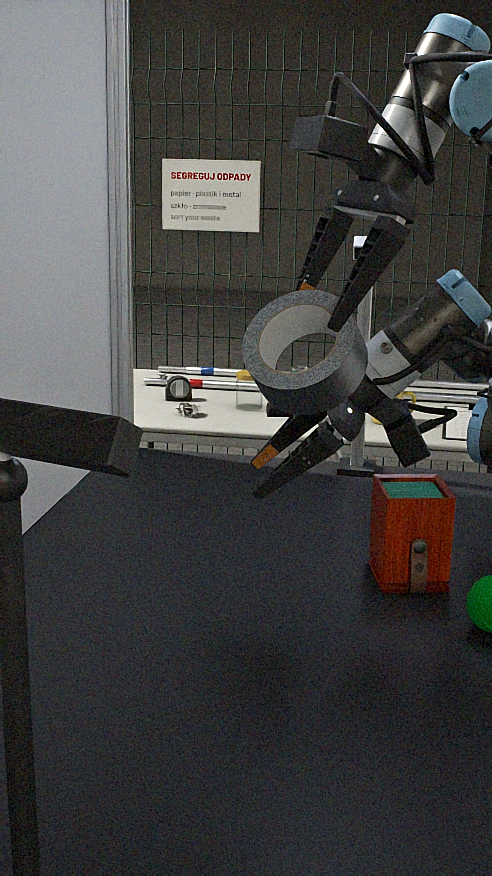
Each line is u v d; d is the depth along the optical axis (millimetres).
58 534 1388
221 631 1128
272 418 2640
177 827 807
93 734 930
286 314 1001
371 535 1290
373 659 1074
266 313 1001
